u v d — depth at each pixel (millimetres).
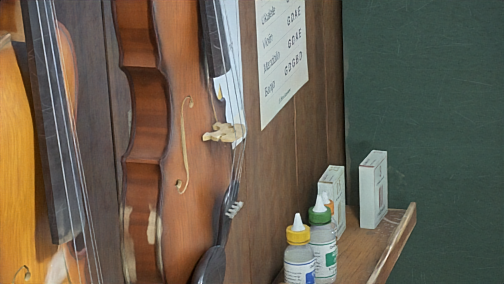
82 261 1009
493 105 1991
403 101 2029
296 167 1860
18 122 862
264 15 1679
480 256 2075
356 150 2077
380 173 1915
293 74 1812
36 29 859
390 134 2053
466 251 2079
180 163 1128
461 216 2063
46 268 924
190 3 1105
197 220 1153
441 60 1992
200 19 1125
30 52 861
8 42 861
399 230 1875
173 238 1126
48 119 876
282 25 1752
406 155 2056
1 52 853
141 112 1124
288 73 1790
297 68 1827
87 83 1217
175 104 1119
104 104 1254
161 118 1120
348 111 2060
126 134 1306
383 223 1929
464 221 2064
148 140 1121
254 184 1687
